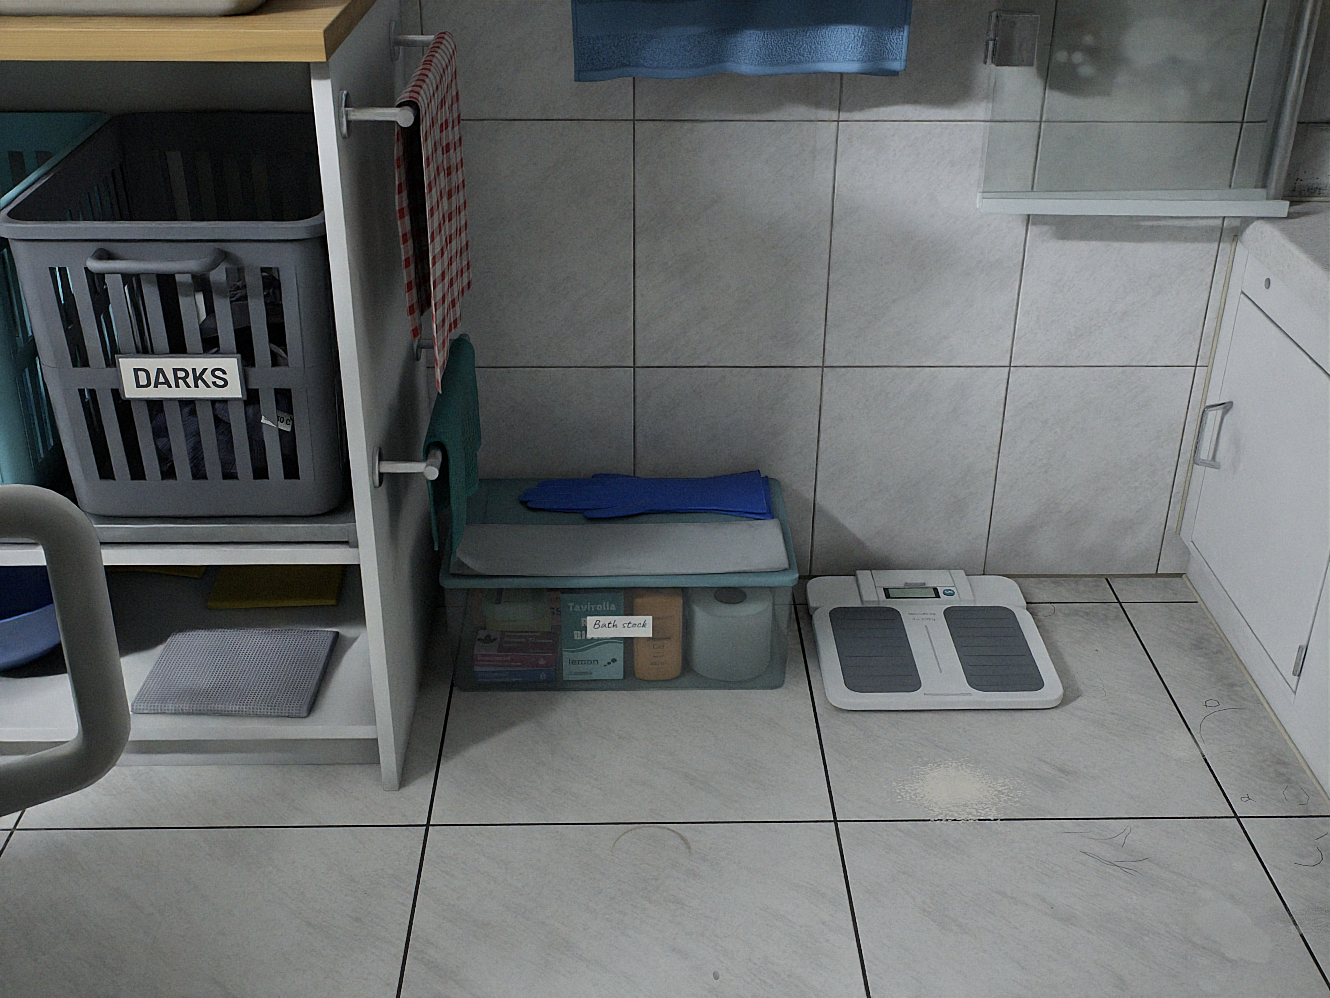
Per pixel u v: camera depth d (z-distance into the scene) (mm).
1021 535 2135
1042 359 2007
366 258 1527
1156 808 1717
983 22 1797
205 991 1460
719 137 1854
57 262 1432
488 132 1843
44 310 1456
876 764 1783
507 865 1622
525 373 1996
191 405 1554
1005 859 1639
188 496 1565
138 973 1480
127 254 1429
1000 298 1964
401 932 1533
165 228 1410
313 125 1790
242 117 1783
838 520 2115
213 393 1499
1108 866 1631
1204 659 1985
